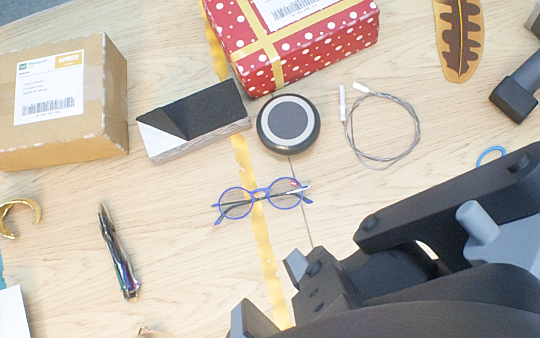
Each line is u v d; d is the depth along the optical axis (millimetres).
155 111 644
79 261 686
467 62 686
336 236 656
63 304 675
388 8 719
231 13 643
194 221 681
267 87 683
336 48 665
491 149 651
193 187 691
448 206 99
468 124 668
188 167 698
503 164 93
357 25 633
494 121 665
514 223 89
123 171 707
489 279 70
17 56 667
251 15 638
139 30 755
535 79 631
